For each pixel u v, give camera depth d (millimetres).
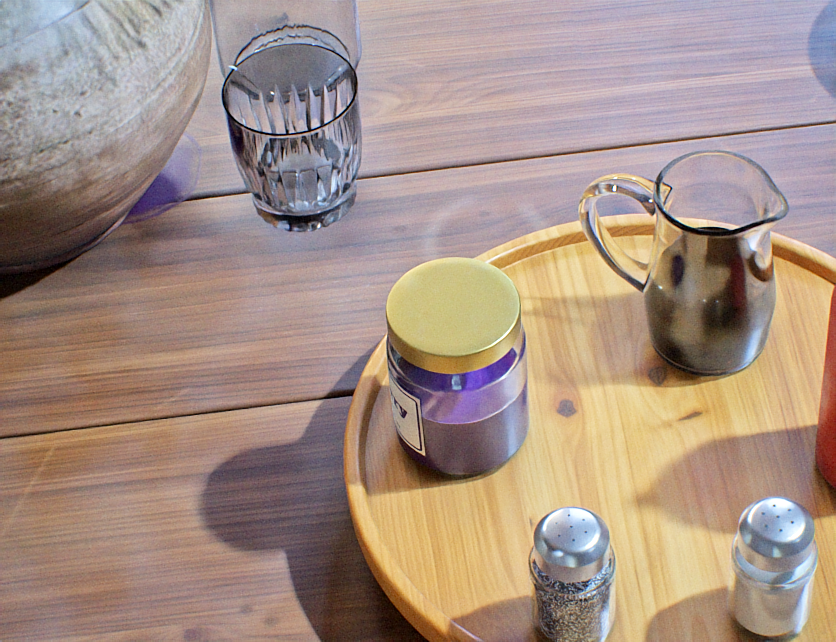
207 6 1331
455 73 1473
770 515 1065
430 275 1155
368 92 1466
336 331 1326
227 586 1206
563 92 1453
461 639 1112
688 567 1143
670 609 1127
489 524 1171
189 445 1274
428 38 1498
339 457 1261
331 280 1354
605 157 1410
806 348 1238
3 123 1222
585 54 1477
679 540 1155
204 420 1286
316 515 1235
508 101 1451
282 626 1186
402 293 1148
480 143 1426
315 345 1319
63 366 1321
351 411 1217
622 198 1385
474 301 1141
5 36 1212
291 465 1260
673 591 1134
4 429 1291
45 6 1221
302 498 1243
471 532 1168
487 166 1412
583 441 1204
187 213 1401
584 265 1291
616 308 1267
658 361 1238
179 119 1299
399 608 1147
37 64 1219
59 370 1319
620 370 1236
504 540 1163
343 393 1295
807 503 1166
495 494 1184
